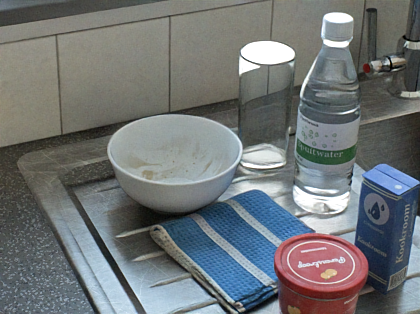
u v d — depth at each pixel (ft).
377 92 4.097
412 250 3.083
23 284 2.891
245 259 2.993
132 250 3.074
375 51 3.905
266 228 3.149
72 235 3.113
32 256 3.021
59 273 2.942
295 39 4.041
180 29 3.768
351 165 3.199
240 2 3.859
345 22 2.989
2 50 3.473
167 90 3.869
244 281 2.882
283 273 2.548
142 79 3.793
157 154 3.461
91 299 2.813
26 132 3.668
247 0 3.870
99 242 3.089
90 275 2.914
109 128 3.802
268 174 3.506
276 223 3.165
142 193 3.095
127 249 3.079
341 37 3.007
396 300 2.851
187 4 3.754
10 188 3.389
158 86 3.841
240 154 3.199
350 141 3.137
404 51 3.965
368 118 3.877
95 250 3.039
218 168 3.376
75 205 3.278
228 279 2.890
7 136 3.639
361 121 3.855
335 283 2.517
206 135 3.434
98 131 3.779
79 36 3.586
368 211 2.809
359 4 4.110
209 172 3.394
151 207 3.143
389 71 3.979
